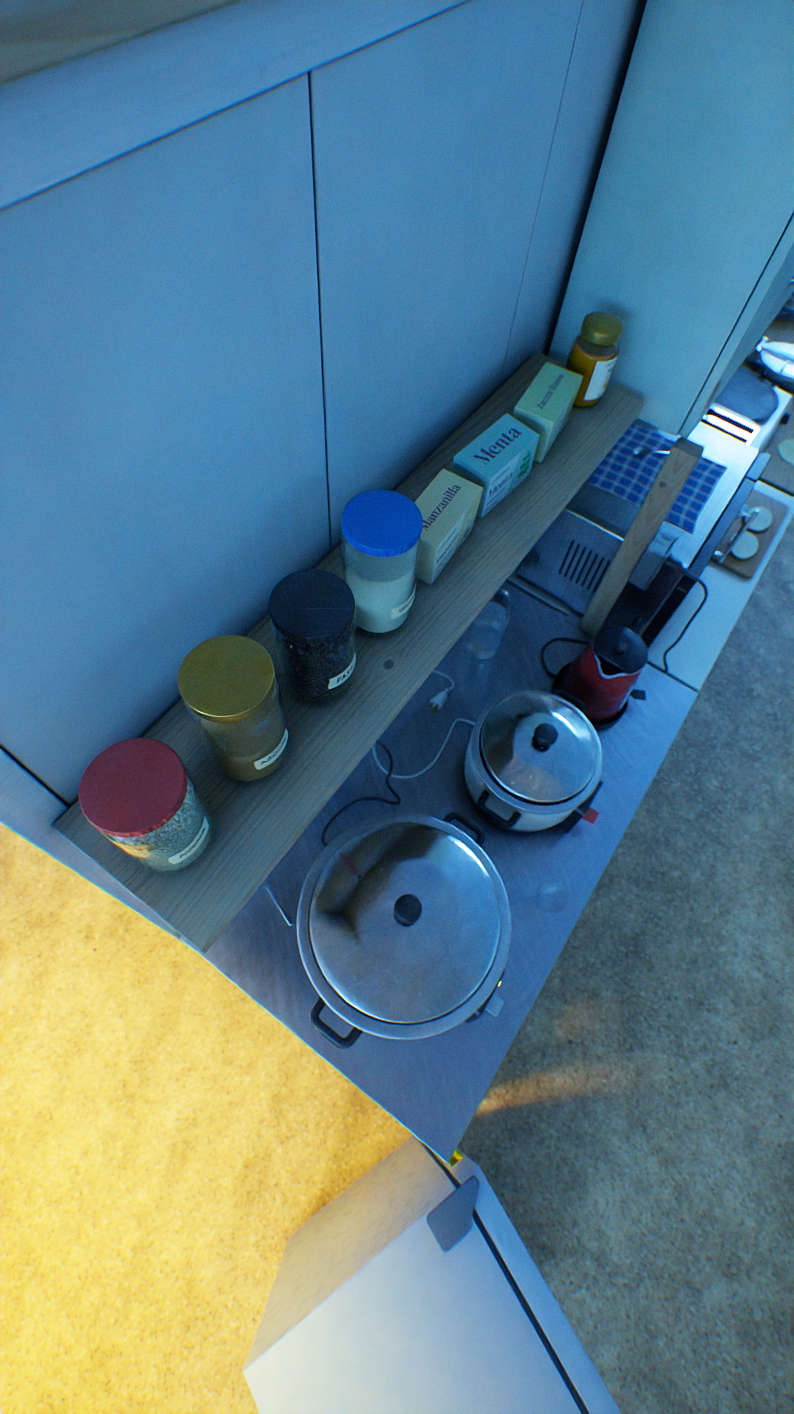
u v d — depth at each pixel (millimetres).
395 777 1411
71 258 398
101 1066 1862
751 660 2728
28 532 478
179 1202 1728
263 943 1230
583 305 1096
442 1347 994
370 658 821
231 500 660
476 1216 1089
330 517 860
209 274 489
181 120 405
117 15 336
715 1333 1681
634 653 1346
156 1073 1864
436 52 563
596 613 1565
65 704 615
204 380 542
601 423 1075
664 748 1495
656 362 1093
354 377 727
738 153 845
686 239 945
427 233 696
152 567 614
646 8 799
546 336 1177
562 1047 1974
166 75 383
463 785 1414
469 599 878
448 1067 1154
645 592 1474
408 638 840
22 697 563
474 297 864
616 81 872
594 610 1561
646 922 2173
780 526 1854
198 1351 1593
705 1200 1816
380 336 727
